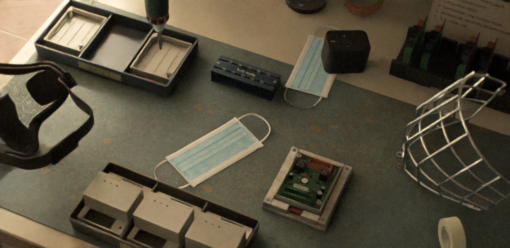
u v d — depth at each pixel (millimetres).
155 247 1220
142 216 1200
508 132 1380
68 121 1372
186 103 1402
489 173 1323
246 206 1273
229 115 1387
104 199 1218
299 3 1552
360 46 1421
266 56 1478
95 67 1419
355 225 1256
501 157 1344
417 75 1429
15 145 1325
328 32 1436
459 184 1228
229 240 1179
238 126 1370
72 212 1224
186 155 1332
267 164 1325
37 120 1336
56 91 1317
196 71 1449
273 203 1257
